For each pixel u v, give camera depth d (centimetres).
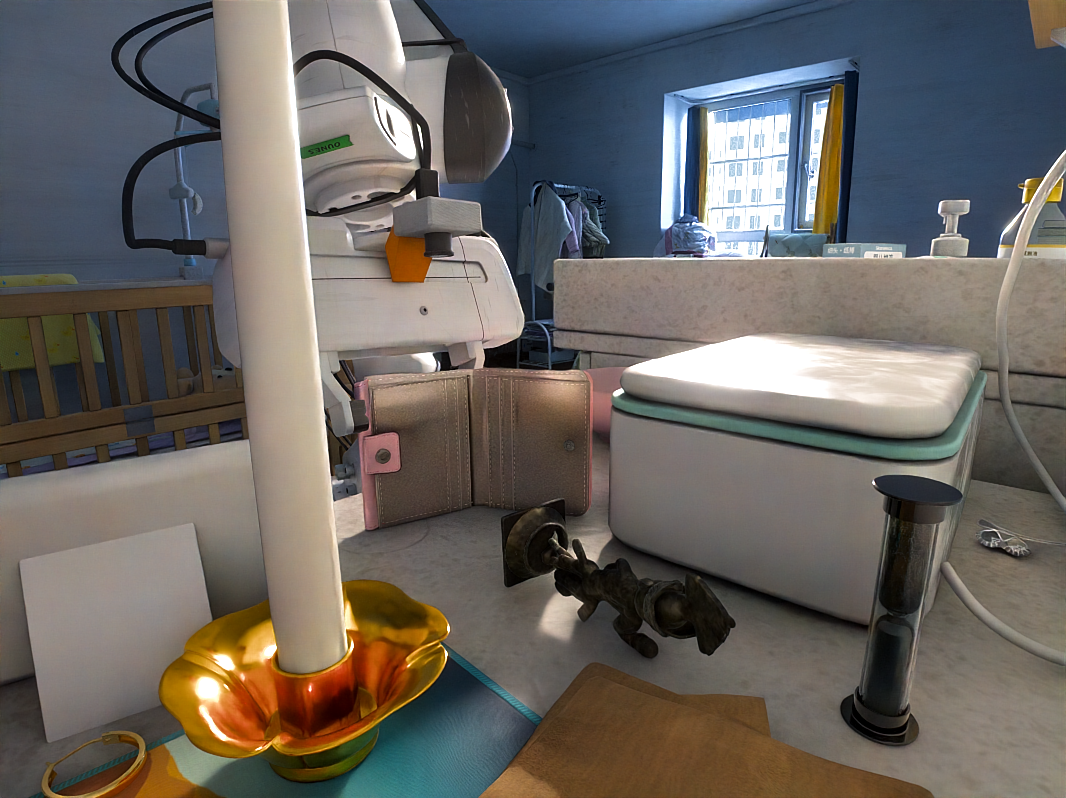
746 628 26.5
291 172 15.6
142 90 37.9
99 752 19.5
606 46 484.3
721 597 29.1
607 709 18.8
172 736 20.0
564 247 503.6
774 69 423.0
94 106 176.6
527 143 576.2
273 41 14.7
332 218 32.8
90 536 22.0
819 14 396.5
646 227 516.9
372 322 34.3
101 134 179.1
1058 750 19.0
